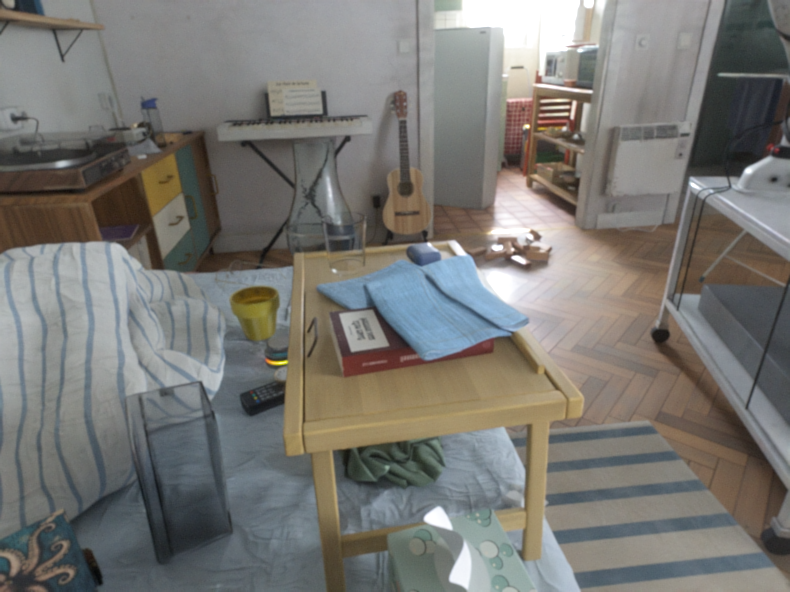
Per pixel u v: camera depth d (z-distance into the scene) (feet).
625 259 9.698
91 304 2.631
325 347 2.030
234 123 8.797
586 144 10.881
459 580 1.404
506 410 1.652
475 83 11.865
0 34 5.836
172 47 9.042
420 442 2.460
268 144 9.901
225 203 10.291
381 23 9.238
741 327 5.161
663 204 11.378
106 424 2.244
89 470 2.207
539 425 1.811
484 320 1.992
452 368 1.870
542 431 1.822
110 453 2.240
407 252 2.881
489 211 12.906
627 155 10.451
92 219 5.207
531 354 1.869
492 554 1.607
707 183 5.750
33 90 6.816
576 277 8.994
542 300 8.199
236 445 2.685
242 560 2.075
